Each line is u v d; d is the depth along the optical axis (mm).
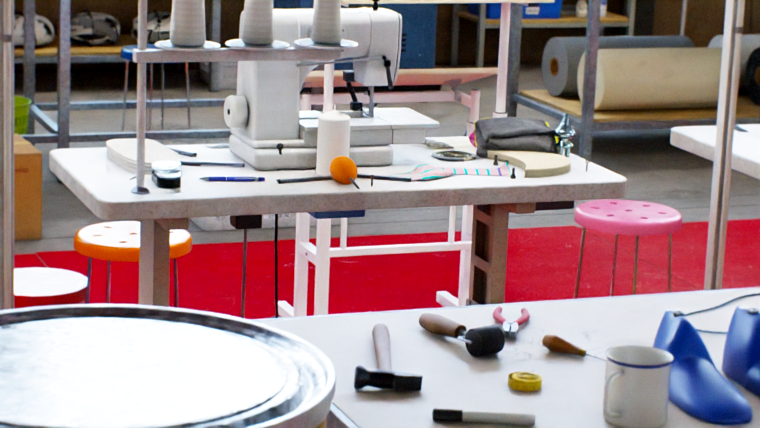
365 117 4545
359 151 4451
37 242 6815
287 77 4402
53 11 10232
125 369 2482
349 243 6976
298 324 3086
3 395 2365
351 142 4460
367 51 4472
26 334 2611
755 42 9194
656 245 7130
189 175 4311
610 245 7103
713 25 11615
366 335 3043
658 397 2659
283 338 2653
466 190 4308
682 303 3298
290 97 4411
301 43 4181
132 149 4425
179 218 4134
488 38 11127
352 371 2864
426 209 7550
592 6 8281
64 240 6858
